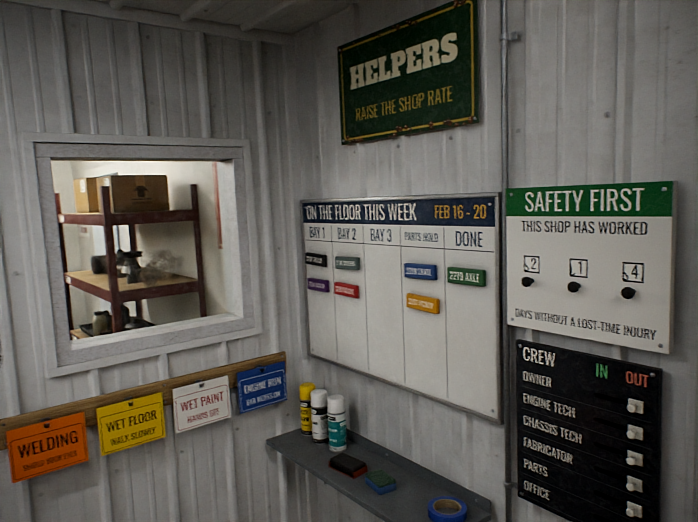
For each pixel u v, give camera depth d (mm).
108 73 1810
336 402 2029
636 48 1194
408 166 1759
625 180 1228
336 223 2054
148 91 1891
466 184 1587
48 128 1716
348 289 2012
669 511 1245
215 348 2106
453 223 1607
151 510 1996
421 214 1704
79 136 1751
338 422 2037
